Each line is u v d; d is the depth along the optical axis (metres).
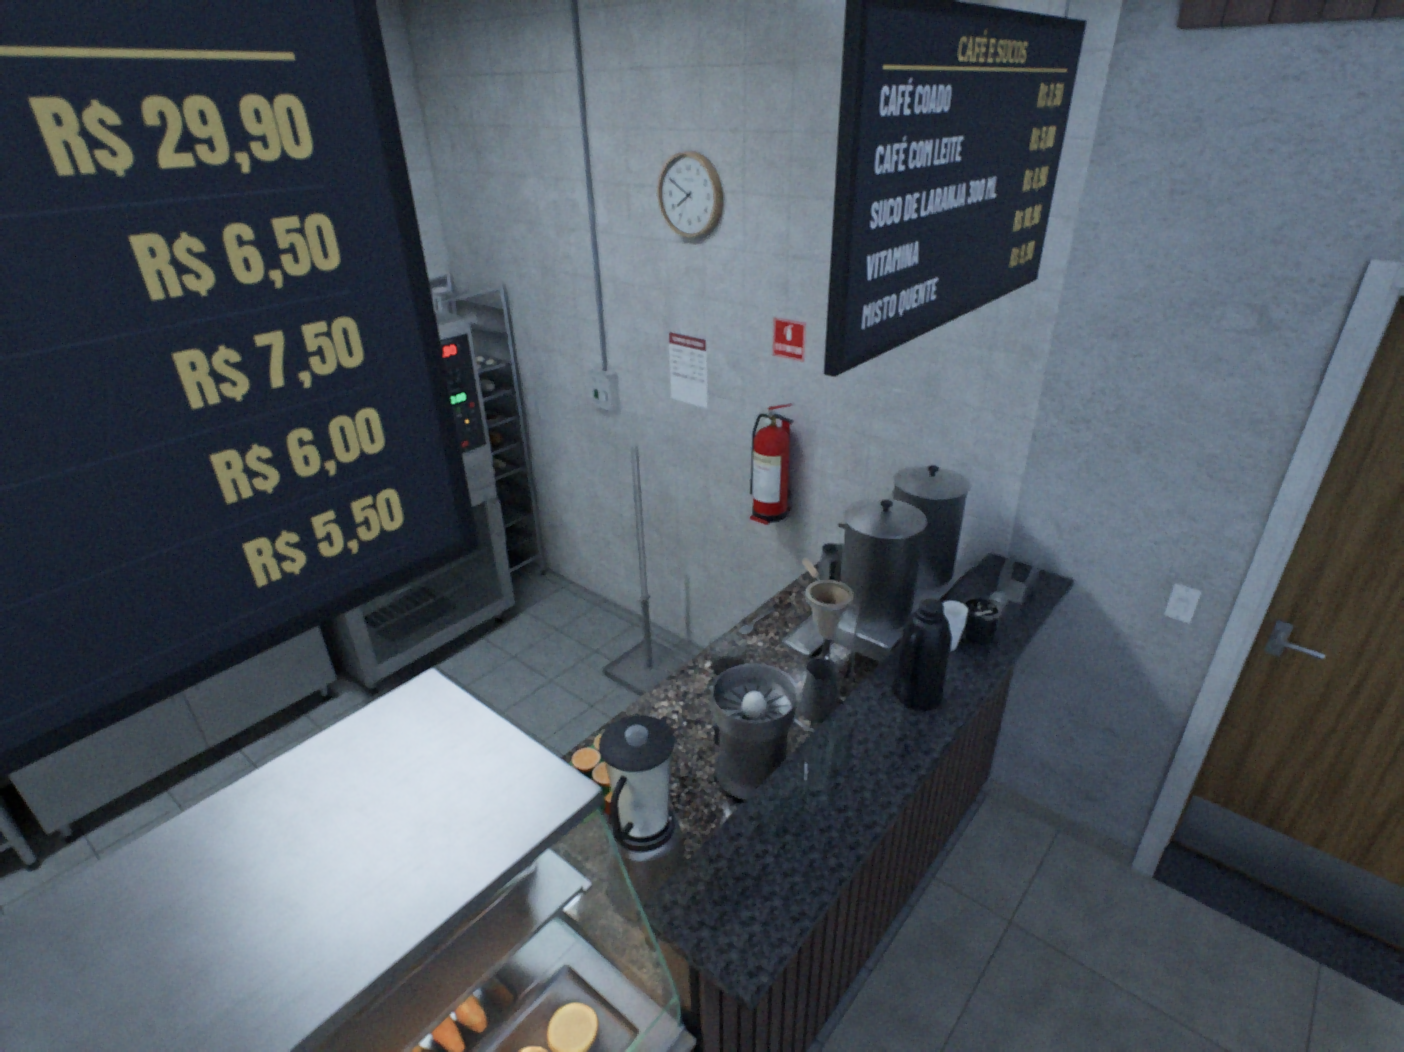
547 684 3.867
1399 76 1.676
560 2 3.021
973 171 1.414
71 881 1.233
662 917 1.540
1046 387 2.418
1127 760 2.753
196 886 1.222
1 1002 1.069
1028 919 2.742
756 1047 1.884
